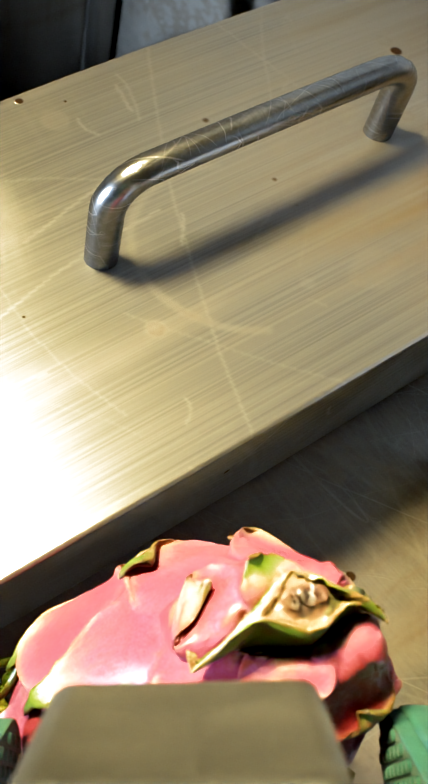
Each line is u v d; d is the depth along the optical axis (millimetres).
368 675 185
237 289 297
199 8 915
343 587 184
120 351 281
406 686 331
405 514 362
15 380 272
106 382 275
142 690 117
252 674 181
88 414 270
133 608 202
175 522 337
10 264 290
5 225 296
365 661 180
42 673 213
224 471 316
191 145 269
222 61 345
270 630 177
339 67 352
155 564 212
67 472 261
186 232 305
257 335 290
